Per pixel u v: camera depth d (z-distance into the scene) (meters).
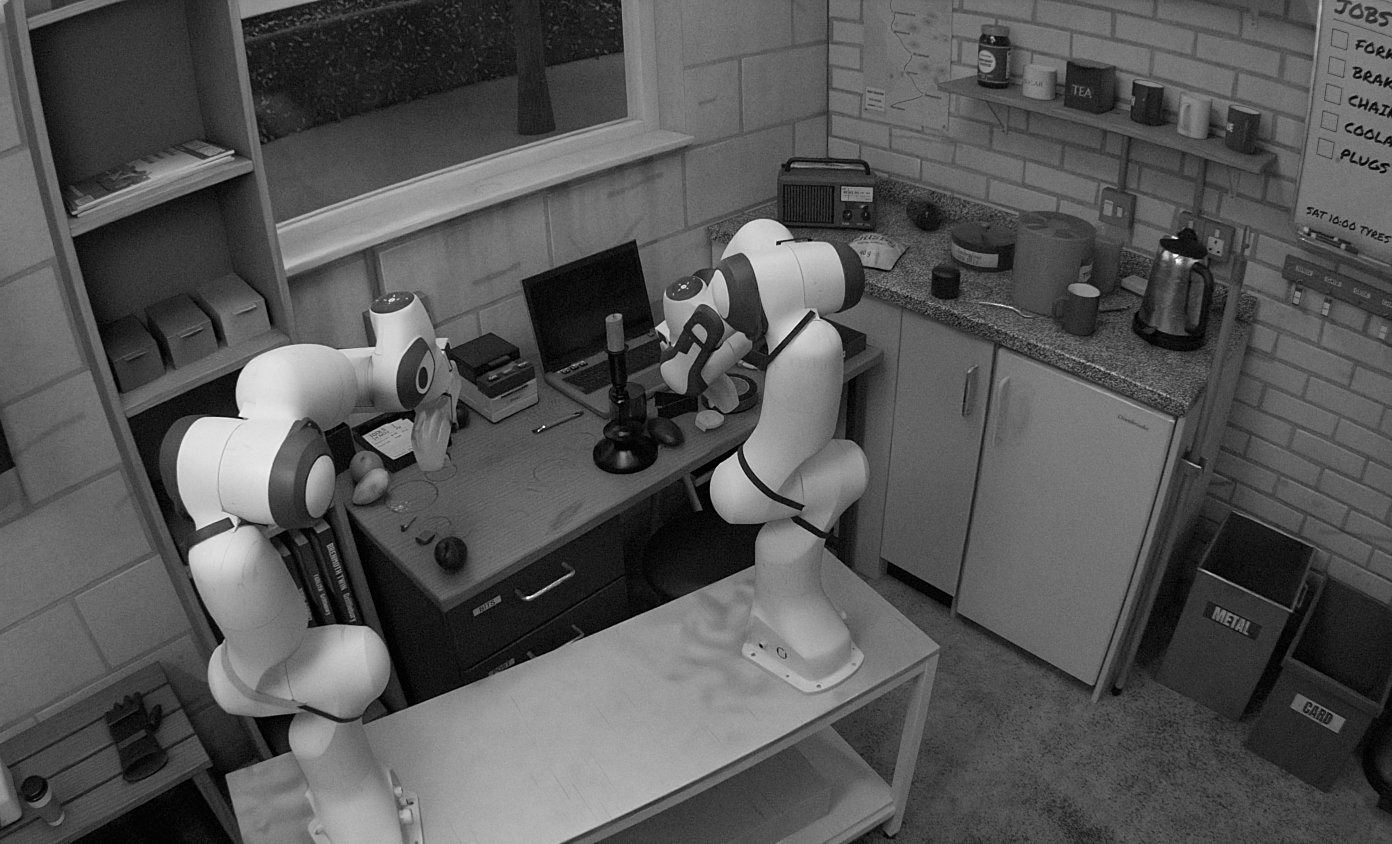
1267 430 2.084
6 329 1.398
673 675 1.580
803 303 1.275
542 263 2.257
